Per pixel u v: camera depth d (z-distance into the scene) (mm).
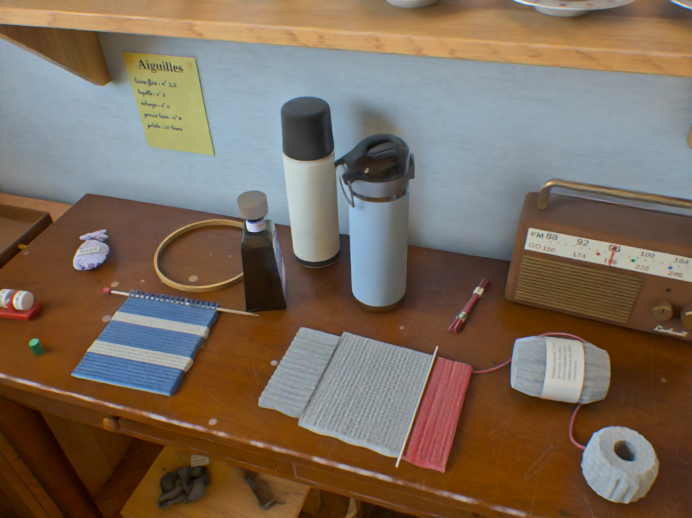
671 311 743
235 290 903
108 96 985
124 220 1056
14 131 1107
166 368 779
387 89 826
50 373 790
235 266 946
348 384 748
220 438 712
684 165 768
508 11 590
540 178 842
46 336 843
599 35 530
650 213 758
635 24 548
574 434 689
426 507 728
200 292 902
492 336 811
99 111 1012
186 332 827
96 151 1075
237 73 882
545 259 780
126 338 824
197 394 754
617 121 758
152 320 848
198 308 864
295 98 811
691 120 730
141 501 1190
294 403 725
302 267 938
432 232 961
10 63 1004
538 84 758
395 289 824
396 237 764
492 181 868
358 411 716
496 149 834
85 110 1020
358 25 574
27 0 684
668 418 701
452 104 811
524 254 789
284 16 604
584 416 707
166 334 827
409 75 803
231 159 991
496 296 871
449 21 573
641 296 762
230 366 787
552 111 775
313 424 704
